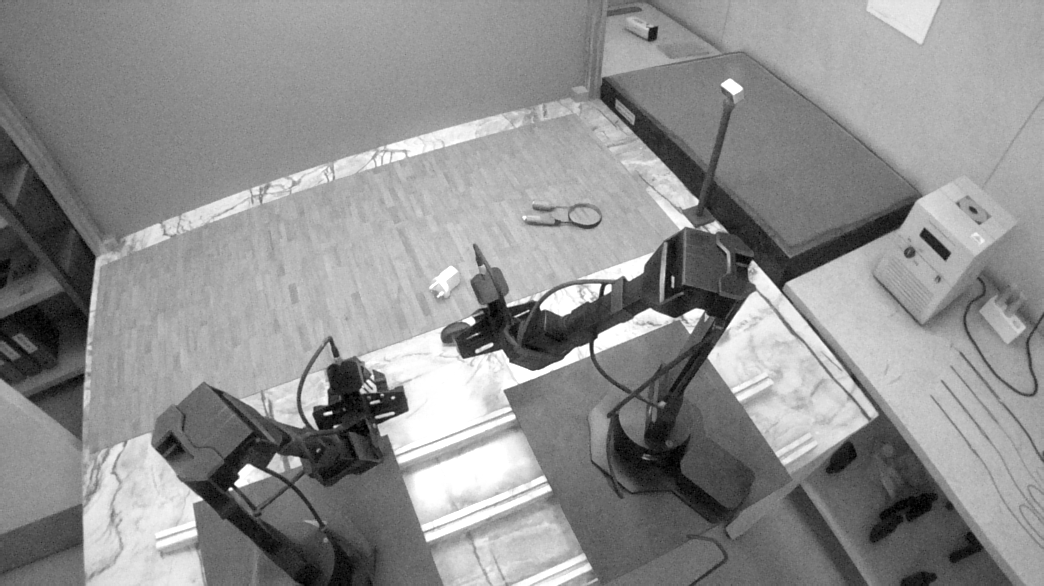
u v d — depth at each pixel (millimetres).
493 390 1053
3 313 1575
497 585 835
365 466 753
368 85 1361
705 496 846
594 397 1003
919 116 1371
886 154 1540
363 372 910
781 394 1041
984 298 1280
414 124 1511
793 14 1651
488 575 845
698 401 995
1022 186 1141
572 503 883
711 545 1682
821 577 1590
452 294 1191
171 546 833
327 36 1213
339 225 1323
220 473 460
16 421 1108
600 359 1052
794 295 1293
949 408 1081
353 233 1305
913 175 1471
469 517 880
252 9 1078
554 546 875
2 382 1052
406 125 1502
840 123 1669
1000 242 1101
